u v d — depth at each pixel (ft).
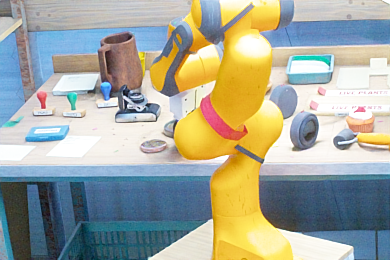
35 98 11.306
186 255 8.827
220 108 7.853
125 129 10.199
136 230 11.763
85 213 12.467
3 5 12.088
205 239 9.065
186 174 9.323
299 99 10.526
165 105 10.722
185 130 8.051
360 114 9.385
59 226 13.034
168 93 8.656
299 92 10.716
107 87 10.745
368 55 11.297
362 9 11.303
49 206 12.592
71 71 12.028
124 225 11.766
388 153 9.076
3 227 10.048
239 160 8.291
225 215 8.341
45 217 12.651
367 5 11.277
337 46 11.354
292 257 8.456
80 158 9.622
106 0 11.829
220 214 8.365
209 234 9.146
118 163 9.440
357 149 9.223
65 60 11.996
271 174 9.168
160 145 9.613
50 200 12.626
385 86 10.651
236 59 7.478
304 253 8.660
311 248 8.728
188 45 8.184
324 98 10.370
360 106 9.449
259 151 8.212
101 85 10.761
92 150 9.776
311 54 11.418
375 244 11.135
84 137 10.091
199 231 9.217
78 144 9.937
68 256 13.247
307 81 10.902
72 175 9.545
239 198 8.273
